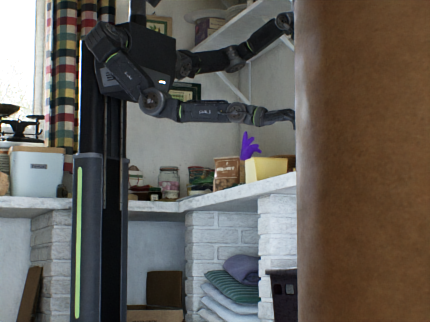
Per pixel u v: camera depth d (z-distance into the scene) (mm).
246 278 3341
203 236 3638
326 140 1155
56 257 3563
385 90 1077
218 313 3295
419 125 1043
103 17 4263
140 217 4063
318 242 1161
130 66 2806
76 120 4241
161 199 3893
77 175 3021
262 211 2954
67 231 3597
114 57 2821
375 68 1090
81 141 3046
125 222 3121
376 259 1063
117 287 3057
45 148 3831
